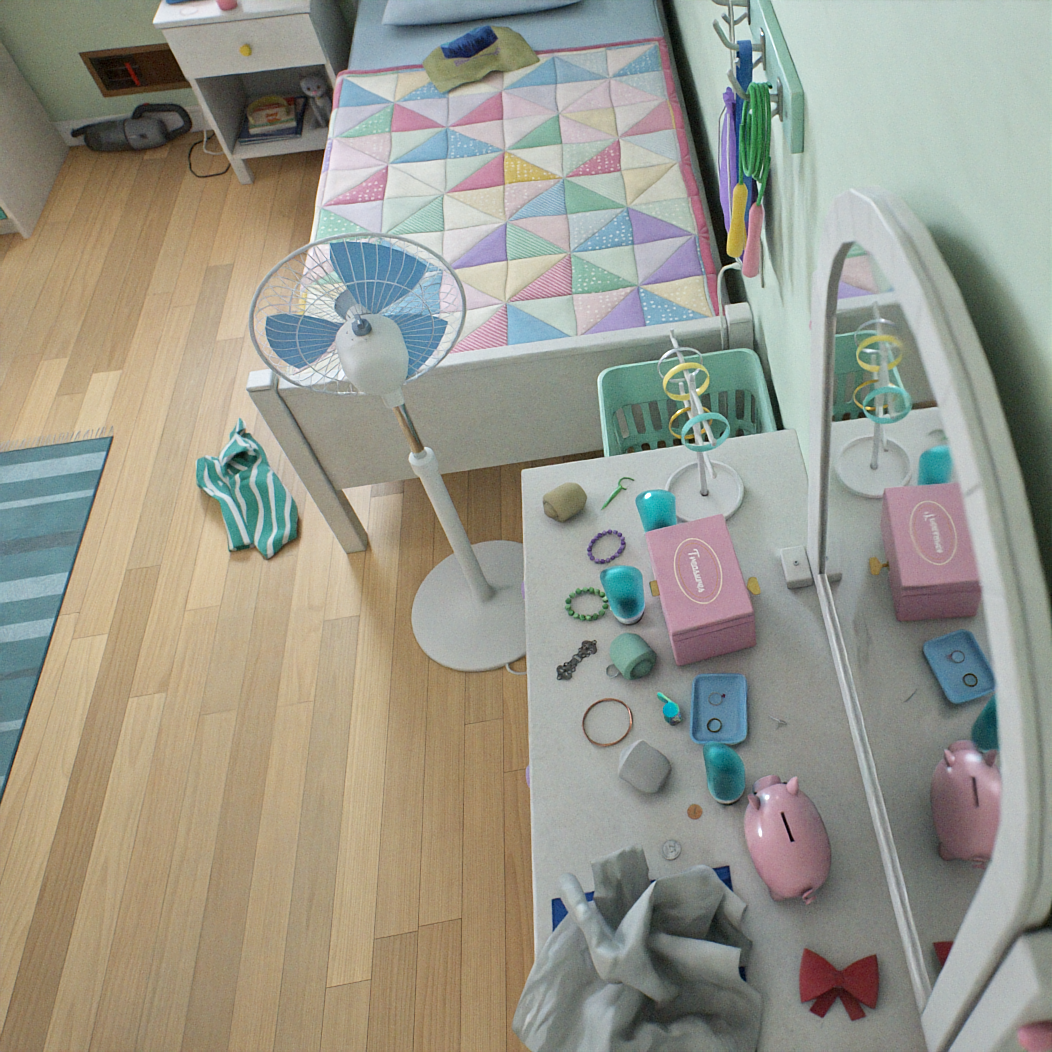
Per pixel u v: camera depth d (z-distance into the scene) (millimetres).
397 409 1860
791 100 1275
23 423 2827
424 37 3128
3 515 2619
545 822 1284
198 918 1985
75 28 3393
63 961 1943
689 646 1375
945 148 745
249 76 3586
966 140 697
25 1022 1878
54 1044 1854
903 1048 1116
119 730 2238
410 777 2152
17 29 3365
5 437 2796
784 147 1493
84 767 2187
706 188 3143
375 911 1983
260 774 2165
